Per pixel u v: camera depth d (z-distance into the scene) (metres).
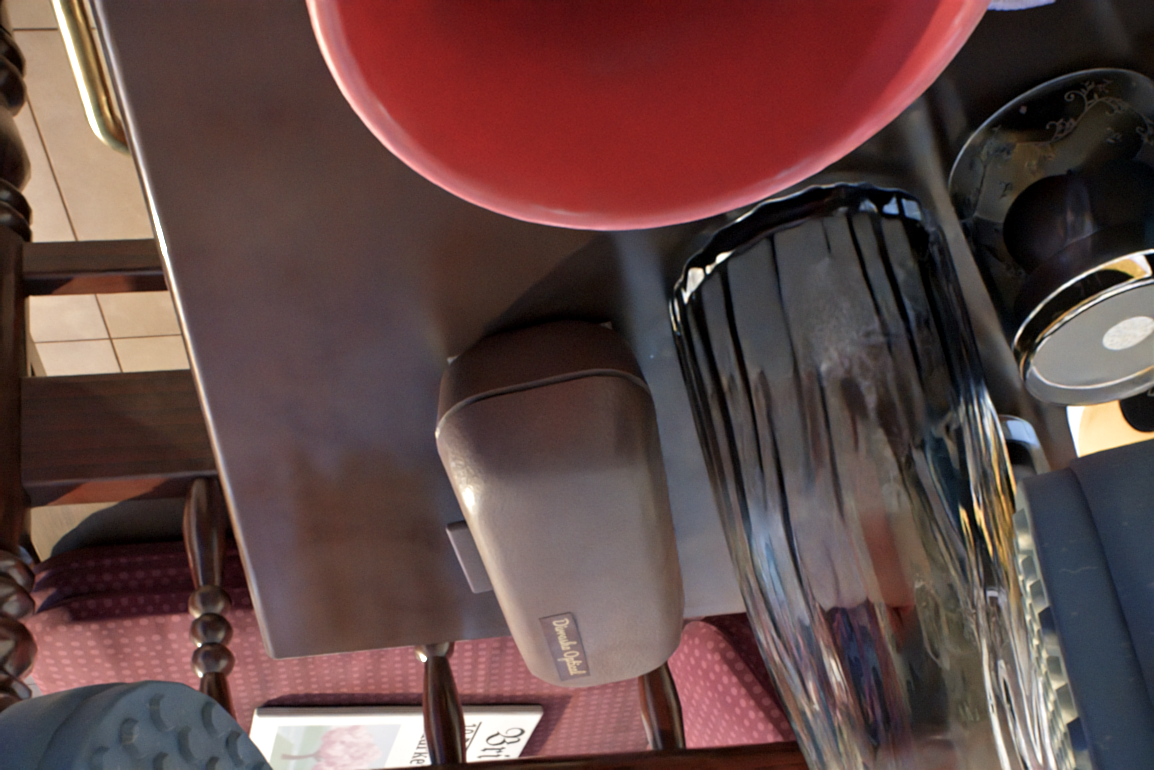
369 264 0.413
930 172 0.415
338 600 0.570
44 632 0.846
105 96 0.452
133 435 0.835
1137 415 0.431
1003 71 0.388
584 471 0.424
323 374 0.451
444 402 0.438
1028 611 0.103
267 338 0.433
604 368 0.426
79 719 0.109
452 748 0.763
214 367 0.441
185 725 0.119
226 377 0.446
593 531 0.453
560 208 0.272
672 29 0.286
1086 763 0.081
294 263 0.408
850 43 0.267
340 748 0.999
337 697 0.952
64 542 0.873
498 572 0.469
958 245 0.443
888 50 0.261
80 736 0.107
